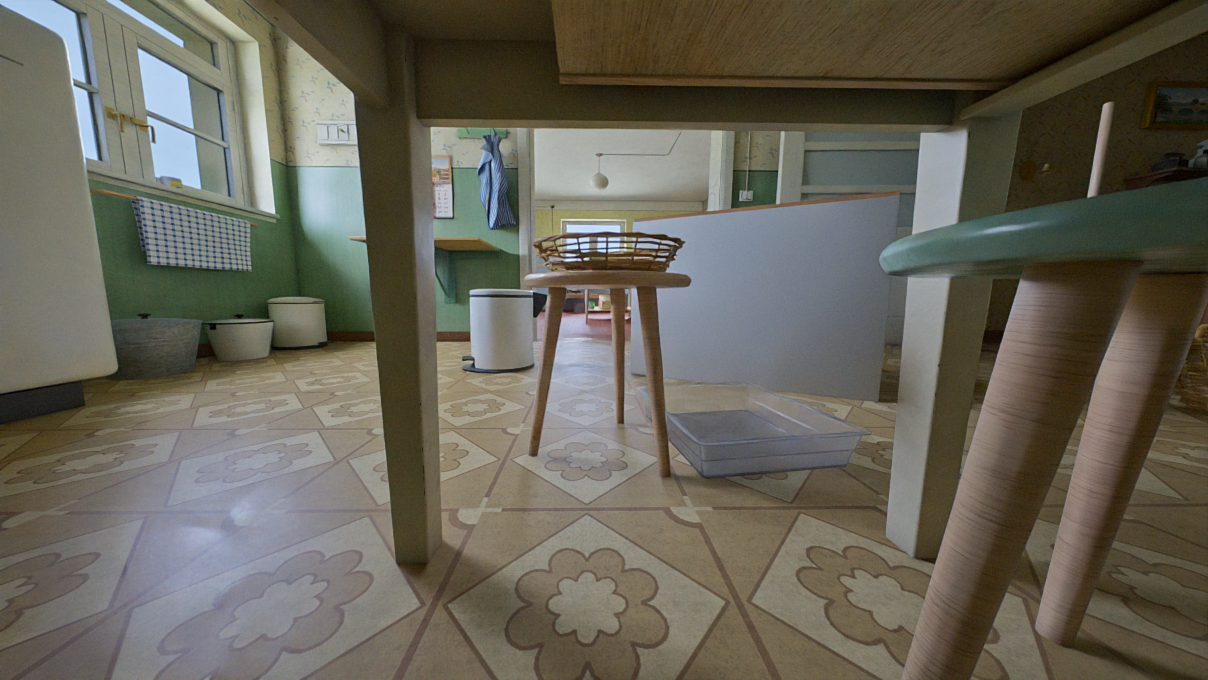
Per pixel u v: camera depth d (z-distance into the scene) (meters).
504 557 0.396
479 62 0.336
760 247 1.081
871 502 0.505
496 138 2.048
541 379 0.629
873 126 0.353
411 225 0.339
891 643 0.299
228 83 1.892
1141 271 0.215
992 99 0.312
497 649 0.293
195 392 1.062
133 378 1.213
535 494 0.522
